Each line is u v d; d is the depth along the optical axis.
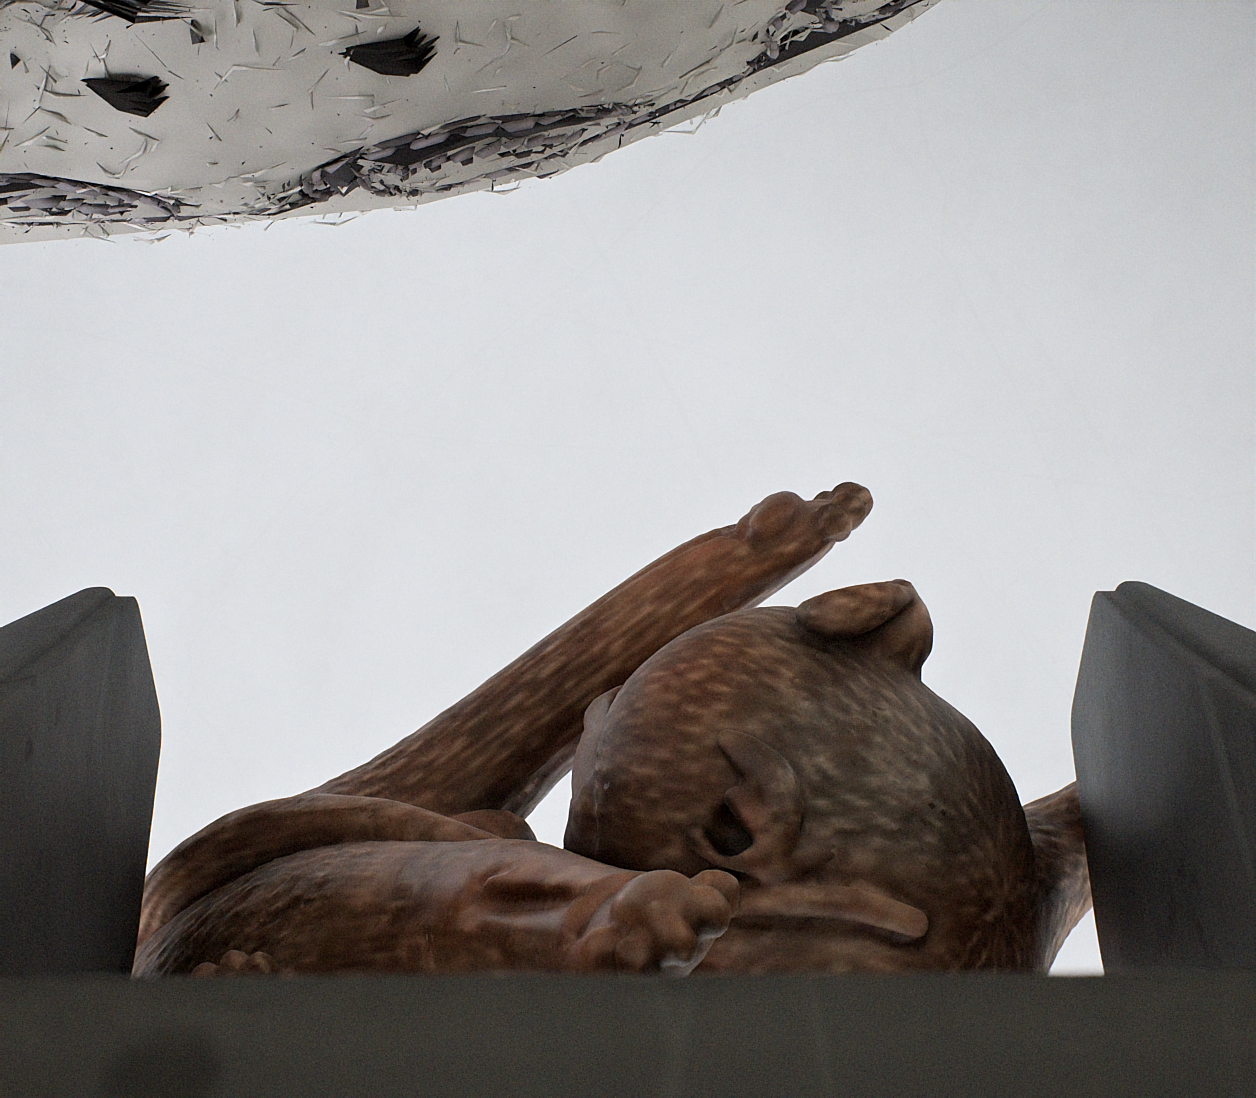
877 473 0.232
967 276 0.230
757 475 0.232
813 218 0.229
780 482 0.232
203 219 0.168
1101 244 0.230
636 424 0.231
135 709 0.147
